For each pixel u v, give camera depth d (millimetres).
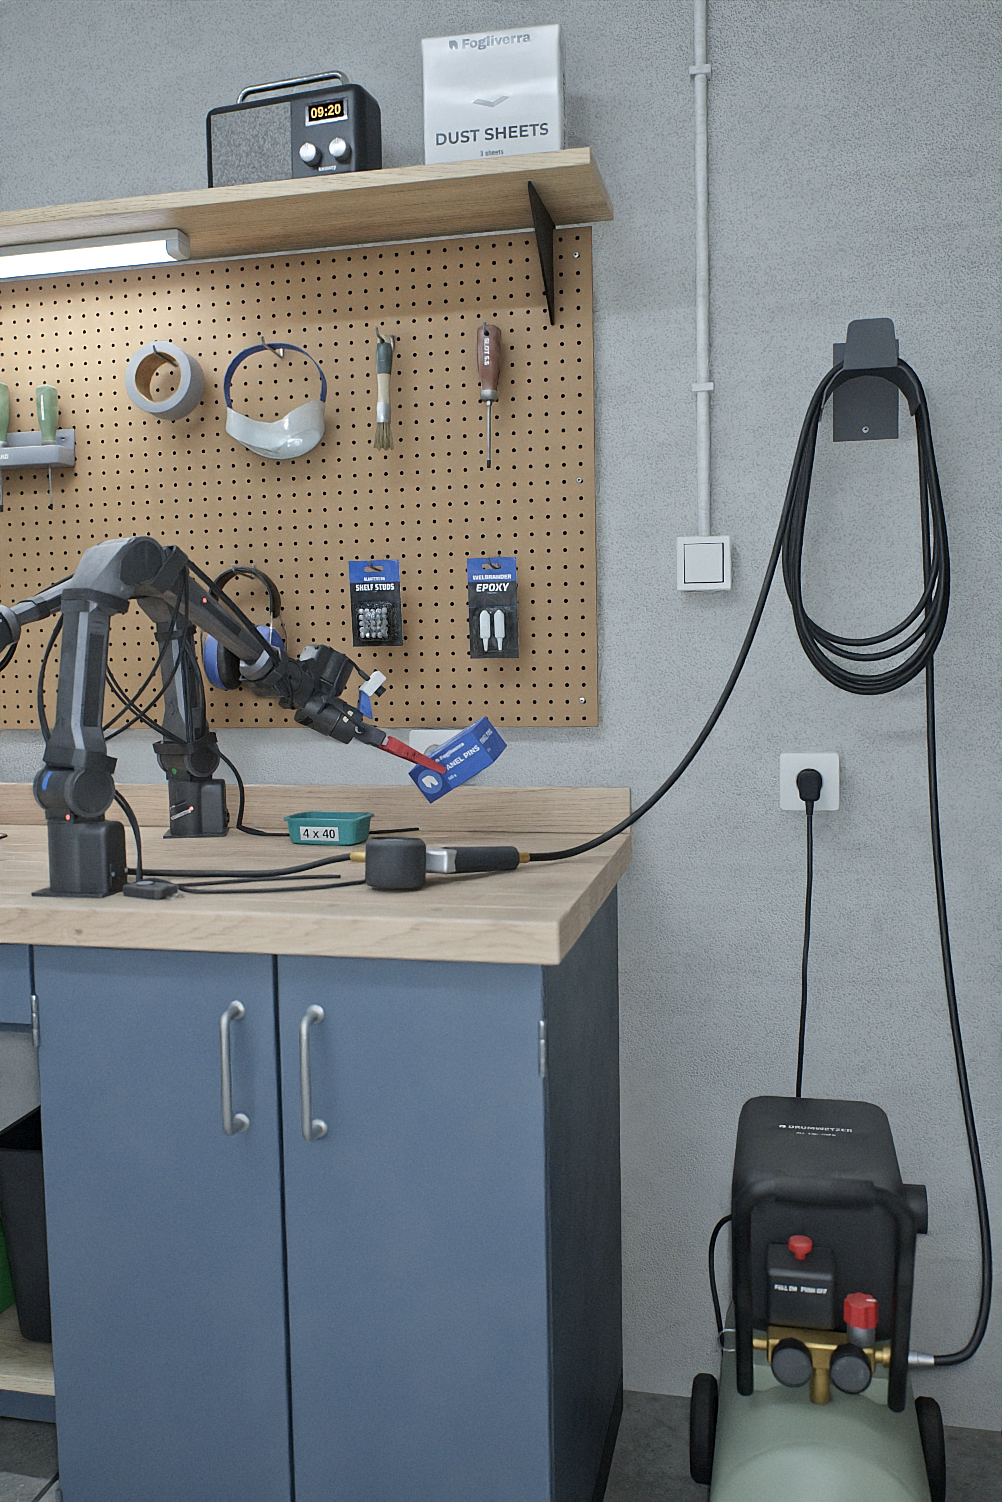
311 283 1958
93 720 1493
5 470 2097
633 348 1879
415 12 1914
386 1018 1358
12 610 1726
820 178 1802
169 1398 1453
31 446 2029
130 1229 1448
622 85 1854
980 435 1780
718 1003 1924
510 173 1677
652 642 1905
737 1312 1410
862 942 1869
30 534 2098
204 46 1993
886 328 1692
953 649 1810
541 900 1406
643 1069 1957
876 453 1813
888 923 1859
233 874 1583
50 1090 1458
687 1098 1945
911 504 1808
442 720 1963
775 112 1809
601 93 1862
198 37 1994
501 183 1713
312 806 1999
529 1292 1345
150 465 2041
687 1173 1954
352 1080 1373
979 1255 1865
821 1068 1896
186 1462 1455
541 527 1906
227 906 1404
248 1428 1433
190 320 2007
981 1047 1842
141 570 1516
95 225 1848
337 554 1981
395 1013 1356
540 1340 1347
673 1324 1977
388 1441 1395
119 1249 1453
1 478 2068
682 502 1880
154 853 1788
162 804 2057
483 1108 1341
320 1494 1419
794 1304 1460
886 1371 1483
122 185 2041
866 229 1794
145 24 2012
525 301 1886
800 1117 1721
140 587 1549
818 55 1791
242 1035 1398
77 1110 1452
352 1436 1405
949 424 1789
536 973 1317
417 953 1328
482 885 1501
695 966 1927
